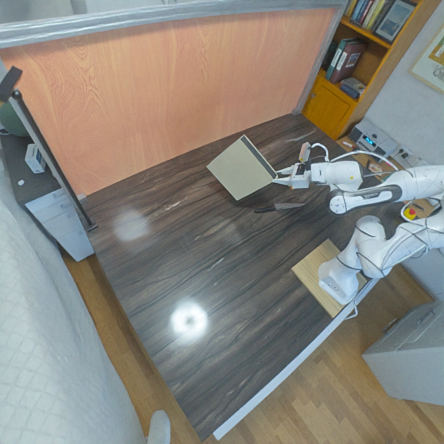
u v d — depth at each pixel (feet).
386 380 5.327
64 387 2.454
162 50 3.064
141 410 4.743
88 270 6.177
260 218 4.382
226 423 2.732
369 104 6.126
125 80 3.078
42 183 3.902
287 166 5.171
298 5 3.627
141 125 3.814
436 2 4.169
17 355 2.337
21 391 2.168
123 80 3.060
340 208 2.760
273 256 4.022
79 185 3.900
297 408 5.114
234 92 4.510
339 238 4.378
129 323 5.657
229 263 3.862
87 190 4.093
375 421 5.115
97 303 5.782
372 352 5.549
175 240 3.948
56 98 2.692
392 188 2.493
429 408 5.374
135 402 4.806
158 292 3.481
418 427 5.139
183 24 2.949
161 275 3.618
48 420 2.107
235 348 3.213
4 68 2.089
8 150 4.185
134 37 2.723
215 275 3.730
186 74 3.588
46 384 2.296
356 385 5.491
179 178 4.622
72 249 5.537
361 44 5.371
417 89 5.213
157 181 4.520
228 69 3.991
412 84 5.249
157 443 3.317
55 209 4.363
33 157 3.743
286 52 4.462
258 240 4.143
